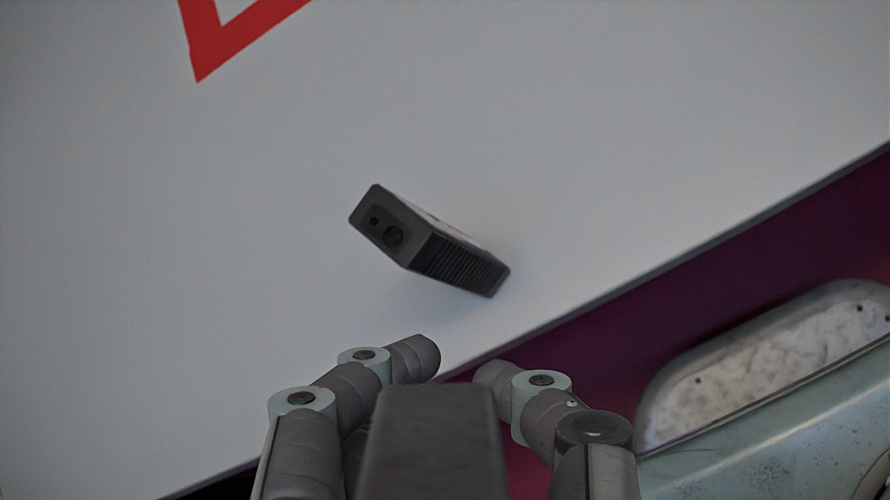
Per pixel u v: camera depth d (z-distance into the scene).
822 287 0.802
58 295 0.563
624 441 0.135
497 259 0.400
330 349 0.444
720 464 0.290
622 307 1.128
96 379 0.525
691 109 0.383
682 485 0.295
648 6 0.405
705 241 0.368
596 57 0.412
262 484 0.108
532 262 0.404
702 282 1.084
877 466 0.260
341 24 0.493
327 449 0.123
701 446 0.301
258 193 0.492
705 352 0.840
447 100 0.446
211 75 0.535
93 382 0.526
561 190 0.405
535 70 0.426
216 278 0.492
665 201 0.380
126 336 0.519
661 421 0.841
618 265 0.384
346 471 0.150
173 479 0.476
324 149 0.476
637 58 0.402
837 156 0.346
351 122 0.472
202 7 0.557
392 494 0.057
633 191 0.388
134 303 0.522
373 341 0.434
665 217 0.378
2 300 0.600
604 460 0.125
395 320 0.430
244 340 0.472
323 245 0.461
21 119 0.643
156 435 0.489
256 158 0.499
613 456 0.128
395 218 0.302
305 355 0.451
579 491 0.116
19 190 0.619
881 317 0.755
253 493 0.108
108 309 0.533
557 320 0.401
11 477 0.554
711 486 0.289
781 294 1.030
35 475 0.540
